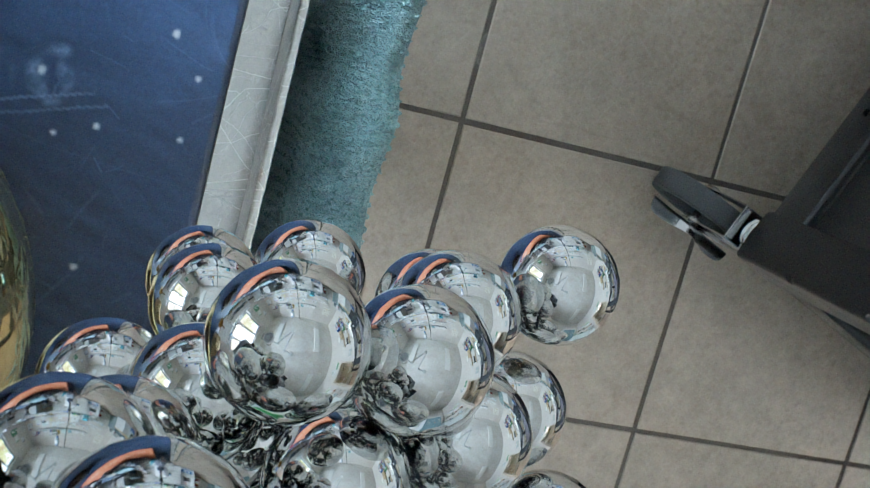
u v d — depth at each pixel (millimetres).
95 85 368
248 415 87
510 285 112
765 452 1421
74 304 383
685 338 1347
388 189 1202
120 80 370
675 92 1266
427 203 1218
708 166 1299
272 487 95
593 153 1258
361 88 428
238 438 100
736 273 1344
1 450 69
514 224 1251
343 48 426
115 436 71
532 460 122
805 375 1407
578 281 116
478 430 101
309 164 437
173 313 116
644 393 1352
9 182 368
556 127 1237
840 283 1020
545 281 116
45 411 70
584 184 1263
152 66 371
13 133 365
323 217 437
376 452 95
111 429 71
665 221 1225
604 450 1354
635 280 1310
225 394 86
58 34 361
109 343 107
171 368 98
